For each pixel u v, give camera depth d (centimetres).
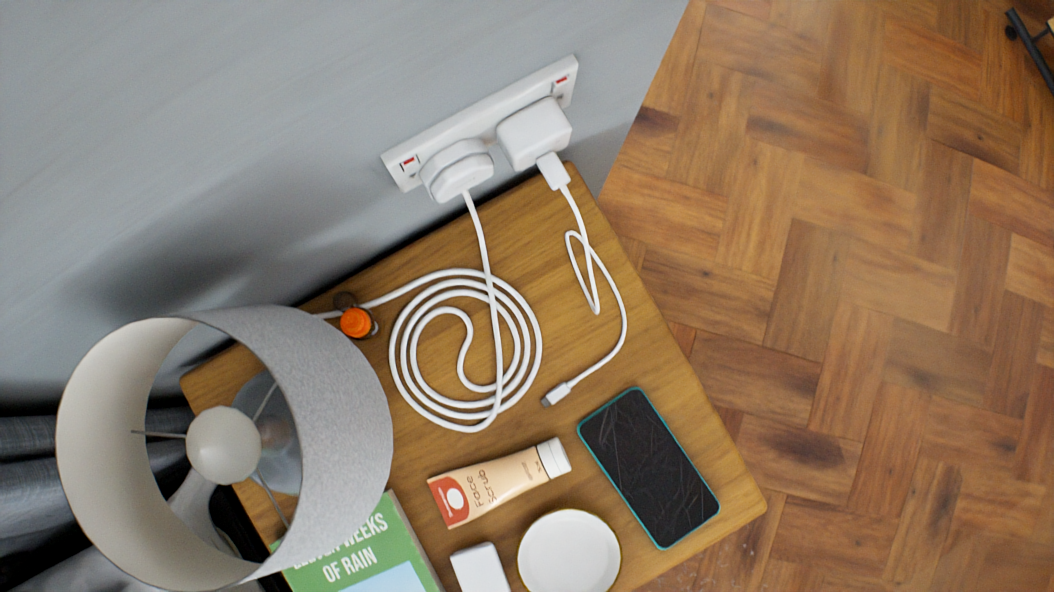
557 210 82.3
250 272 65.1
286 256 66.6
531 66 54.9
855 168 142.4
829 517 136.6
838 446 137.8
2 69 23.3
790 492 137.0
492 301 80.4
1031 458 137.6
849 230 141.4
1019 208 142.2
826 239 141.2
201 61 31.9
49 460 58.2
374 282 81.5
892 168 142.5
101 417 50.2
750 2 145.2
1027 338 139.8
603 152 96.1
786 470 137.4
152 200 41.7
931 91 144.1
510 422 80.4
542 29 49.4
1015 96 144.4
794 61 144.2
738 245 140.9
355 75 41.8
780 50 144.4
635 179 141.8
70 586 75.4
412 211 75.3
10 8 20.7
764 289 140.2
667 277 140.3
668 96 143.2
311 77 39.2
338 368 53.6
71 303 47.9
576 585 78.3
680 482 79.0
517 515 79.5
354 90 43.5
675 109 143.0
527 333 80.7
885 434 138.0
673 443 79.4
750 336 139.5
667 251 140.7
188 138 37.7
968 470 137.4
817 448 137.7
